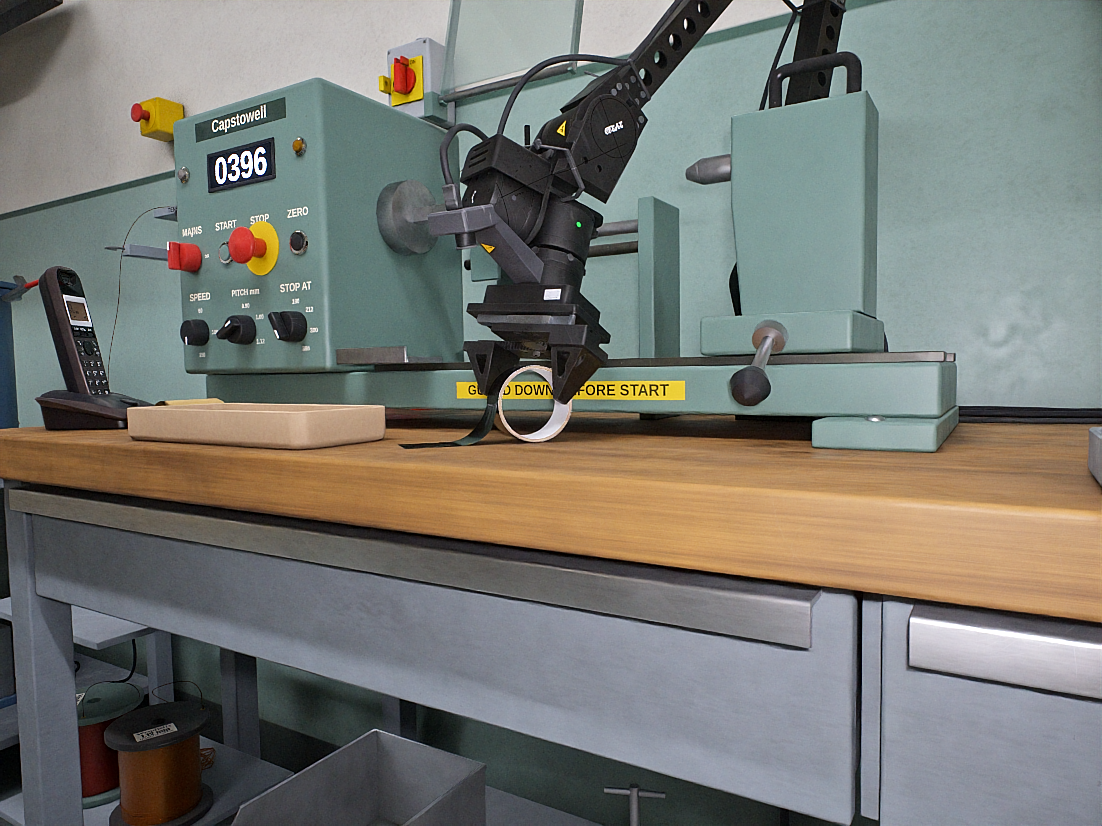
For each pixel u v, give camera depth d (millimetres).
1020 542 307
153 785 1223
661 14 1102
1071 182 861
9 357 1773
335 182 799
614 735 460
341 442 605
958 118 915
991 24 891
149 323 1823
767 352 562
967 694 358
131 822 1227
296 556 563
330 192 794
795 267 622
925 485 362
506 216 589
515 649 495
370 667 566
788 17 1010
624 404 650
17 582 848
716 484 376
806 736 399
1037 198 878
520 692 495
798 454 497
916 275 949
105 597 756
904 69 942
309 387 856
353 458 515
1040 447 516
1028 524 305
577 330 570
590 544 412
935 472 405
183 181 900
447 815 1031
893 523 331
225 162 860
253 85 1574
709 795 1140
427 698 538
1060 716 339
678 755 438
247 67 1581
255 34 1561
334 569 580
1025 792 348
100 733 1318
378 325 858
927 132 933
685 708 434
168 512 646
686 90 1090
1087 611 296
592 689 466
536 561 453
